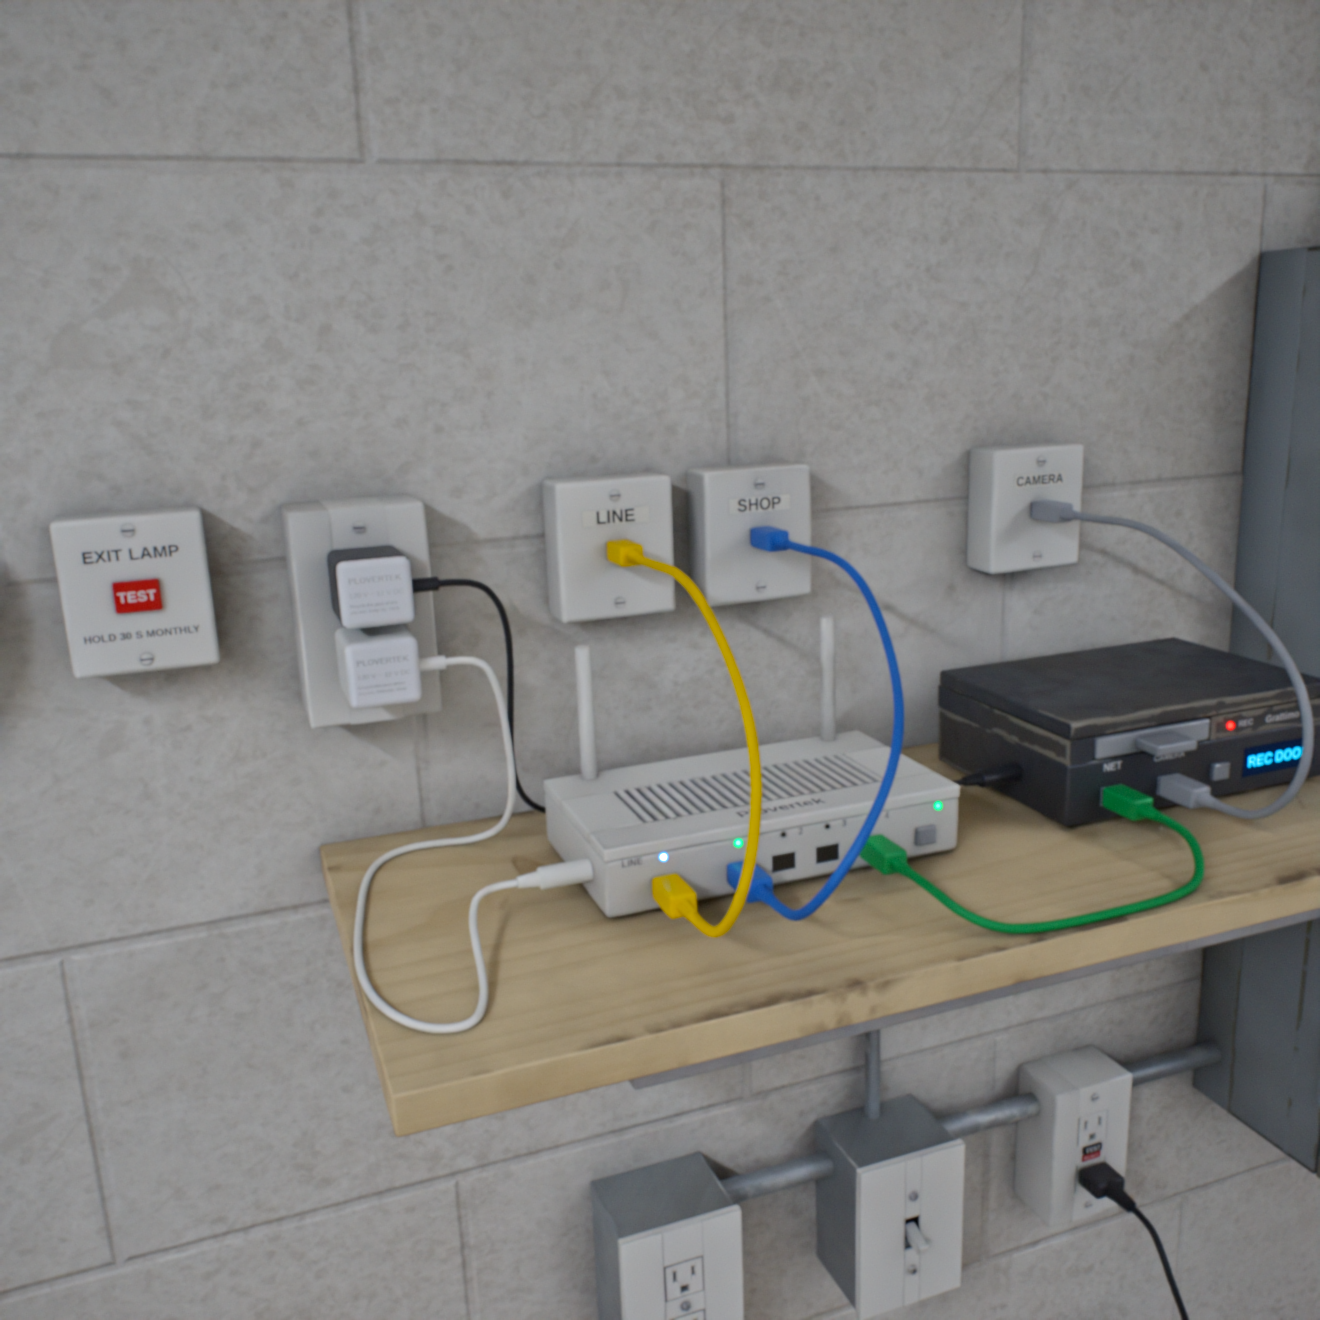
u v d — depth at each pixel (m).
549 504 0.701
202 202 0.619
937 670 0.842
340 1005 0.742
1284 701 0.730
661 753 0.781
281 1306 0.774
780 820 0.623
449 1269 0.811
